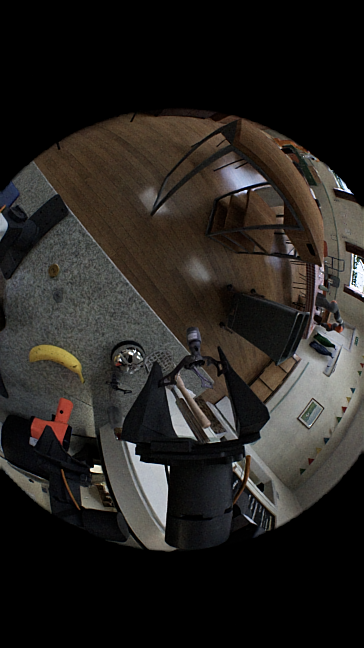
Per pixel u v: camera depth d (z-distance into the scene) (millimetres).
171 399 436
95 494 1843
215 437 1016
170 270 1167
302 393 2071
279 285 1966
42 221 114
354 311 1606
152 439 78
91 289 235
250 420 67
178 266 1178
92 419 375
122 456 284
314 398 1777
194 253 1178
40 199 82
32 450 139
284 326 902
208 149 549
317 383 1922
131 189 690
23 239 90
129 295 274
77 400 319
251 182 929
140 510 118
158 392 130
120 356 281
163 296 1248
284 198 252
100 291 245
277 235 1487
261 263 1573
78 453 412
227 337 1864
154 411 113
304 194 223
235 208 851
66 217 145
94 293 241
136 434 84
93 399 342
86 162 324
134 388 386
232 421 2216
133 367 292
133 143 338
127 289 267
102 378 327
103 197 641
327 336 2284
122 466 255
